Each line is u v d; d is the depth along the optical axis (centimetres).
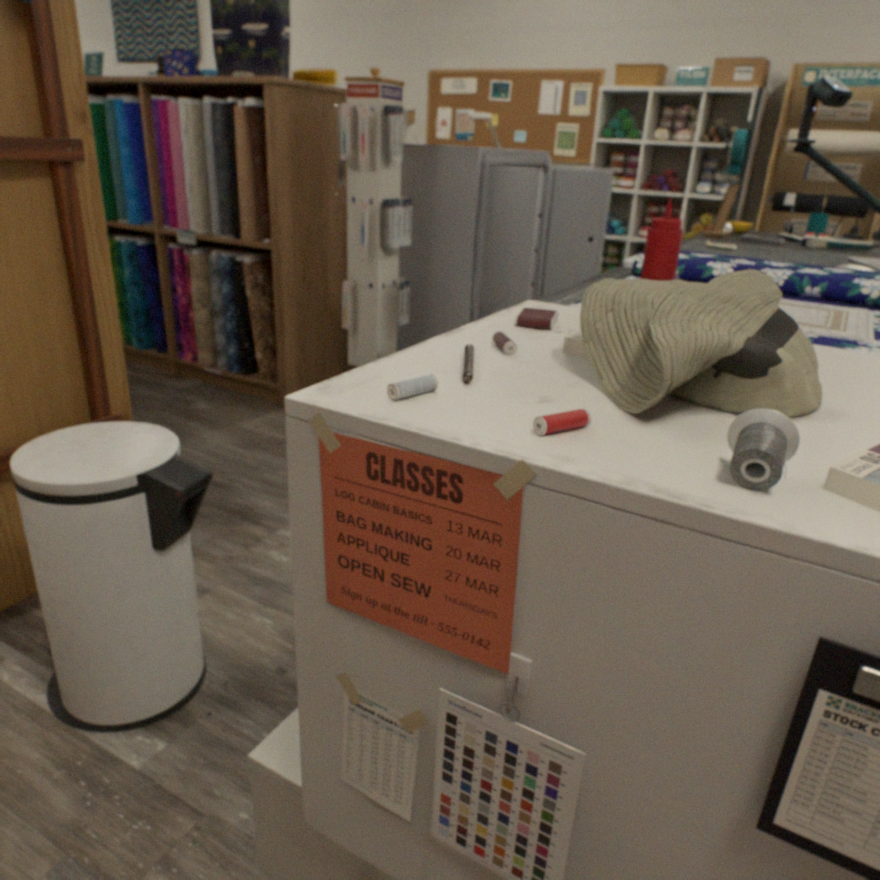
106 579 131.2
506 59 491.6
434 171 323.5
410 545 64.7
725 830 57.6
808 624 48.5
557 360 83.5
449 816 72.8
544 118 490.2
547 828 66.1
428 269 342.0
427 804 76.3
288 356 317.8
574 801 63.2
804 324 121.9
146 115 312.0
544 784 64.4
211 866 119.5
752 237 255.4
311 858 100.2
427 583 65.1
